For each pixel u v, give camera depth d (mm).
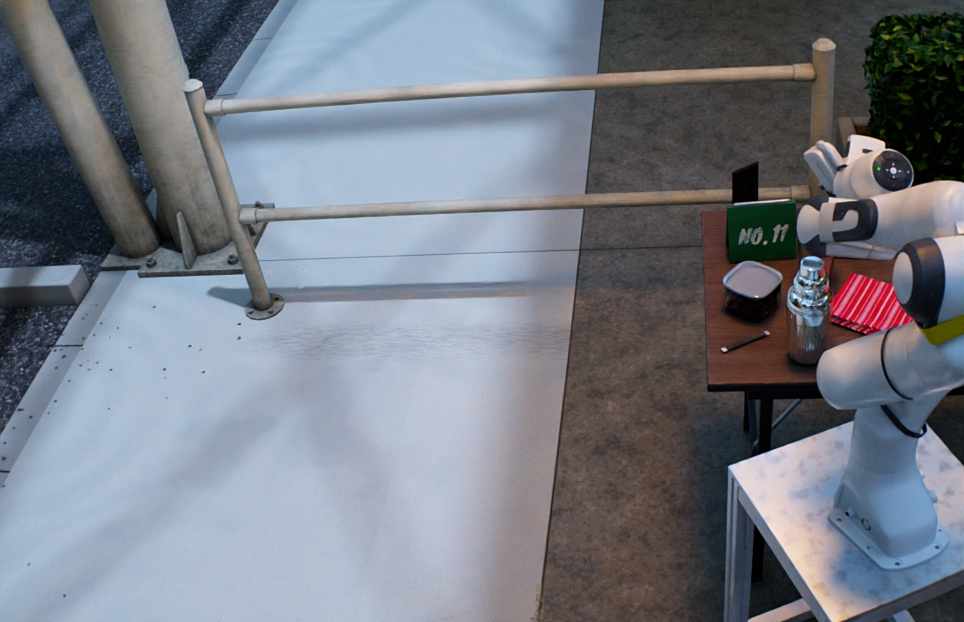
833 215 1642
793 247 2375
